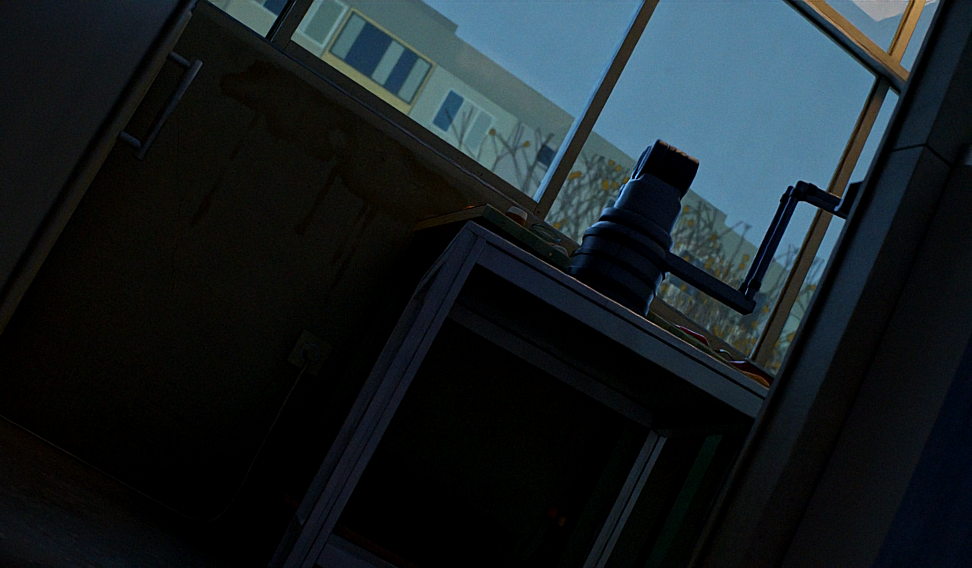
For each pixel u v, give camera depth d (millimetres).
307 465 2694
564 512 2990
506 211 2962
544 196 3011
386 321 2773
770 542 1247
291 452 2739
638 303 2105
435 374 2874
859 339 1297
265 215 2732
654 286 2131
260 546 2649
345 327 2795
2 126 377
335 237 2792
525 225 2972
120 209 2611
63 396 2554
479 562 2495
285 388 2738
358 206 2815
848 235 1380
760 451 1309
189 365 2659
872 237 1339
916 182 1334
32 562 1151
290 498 2572
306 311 2762
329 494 1745
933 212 1343
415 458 2850
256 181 2726
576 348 2237
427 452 2861
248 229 2717
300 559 1731
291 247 2753
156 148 2643
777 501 1251
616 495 2390
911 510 1151
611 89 3090
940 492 1166
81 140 784
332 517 1741
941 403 1170
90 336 2579
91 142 891
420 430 2856
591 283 2098
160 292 2639
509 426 2941
